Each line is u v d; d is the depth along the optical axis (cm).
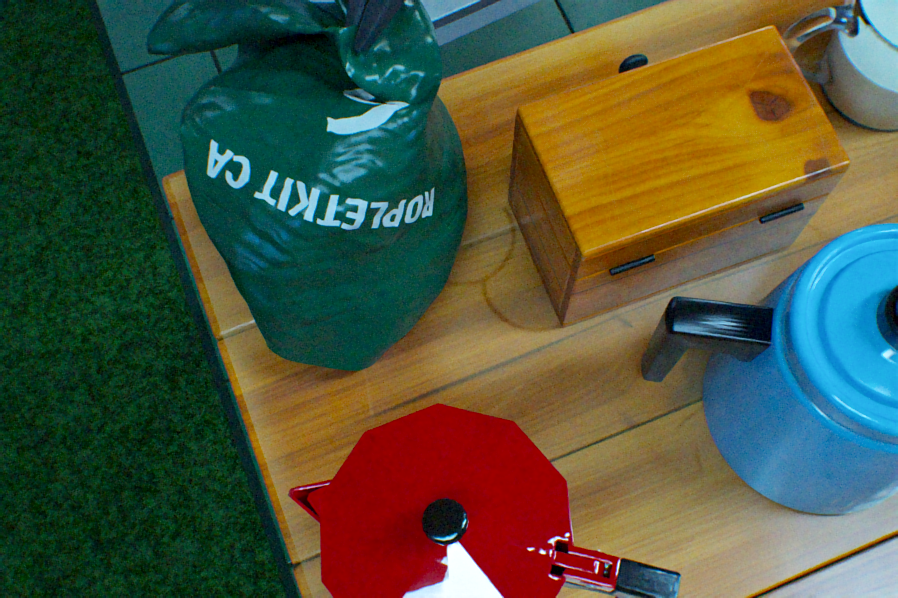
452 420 46.3
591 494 64.2
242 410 66.2
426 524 41.8
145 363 161.0
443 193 61.9
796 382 52.4
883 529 63.4
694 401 66.5
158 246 168.1
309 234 56.5
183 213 71.2
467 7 96.1
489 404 66.2
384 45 57.5
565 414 66.0
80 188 171.9
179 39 59.3
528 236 68.5
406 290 62.8
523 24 184.1
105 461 155.4
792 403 53.2
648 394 66.5
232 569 149.7
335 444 65.3
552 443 65.3
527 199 64.9
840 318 50.9
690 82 60.2
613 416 65.9
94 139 175.2
